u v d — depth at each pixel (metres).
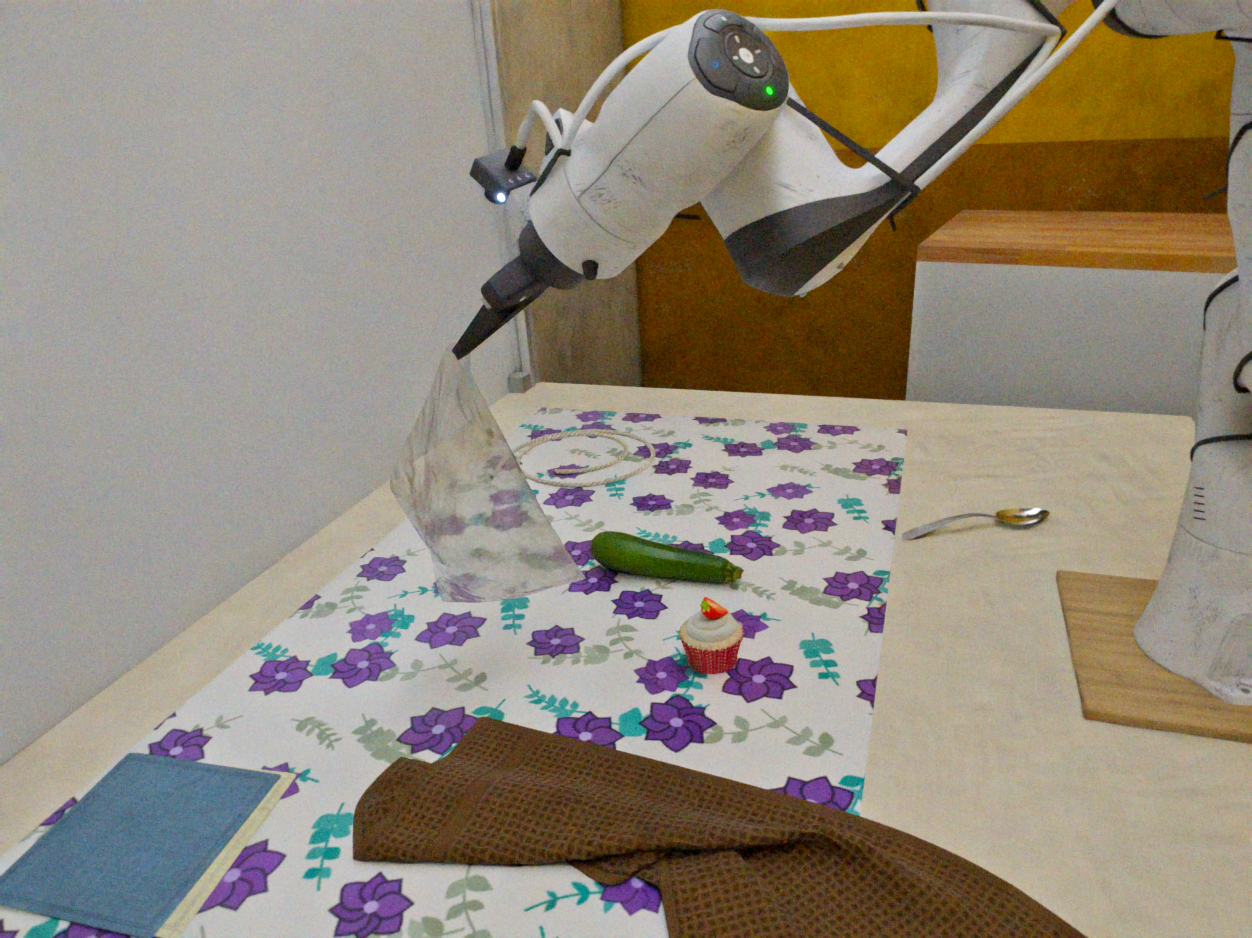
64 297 0.862
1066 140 2.610
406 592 1.098
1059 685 0.852
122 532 0.953
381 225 1.355
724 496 1.296
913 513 1.209
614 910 0.648
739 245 0.589
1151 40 2.435
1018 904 0.627
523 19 2.155
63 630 0.893
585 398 1.760
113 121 0.895
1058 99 2.570
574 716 0.857
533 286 0.631
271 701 0.908
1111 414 1.502
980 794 0.730
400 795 0.745
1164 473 1.274
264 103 1.096
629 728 0.836
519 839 0.697
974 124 0.569
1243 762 0.740
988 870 0.659
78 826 0.753
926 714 0.827
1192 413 1.909
